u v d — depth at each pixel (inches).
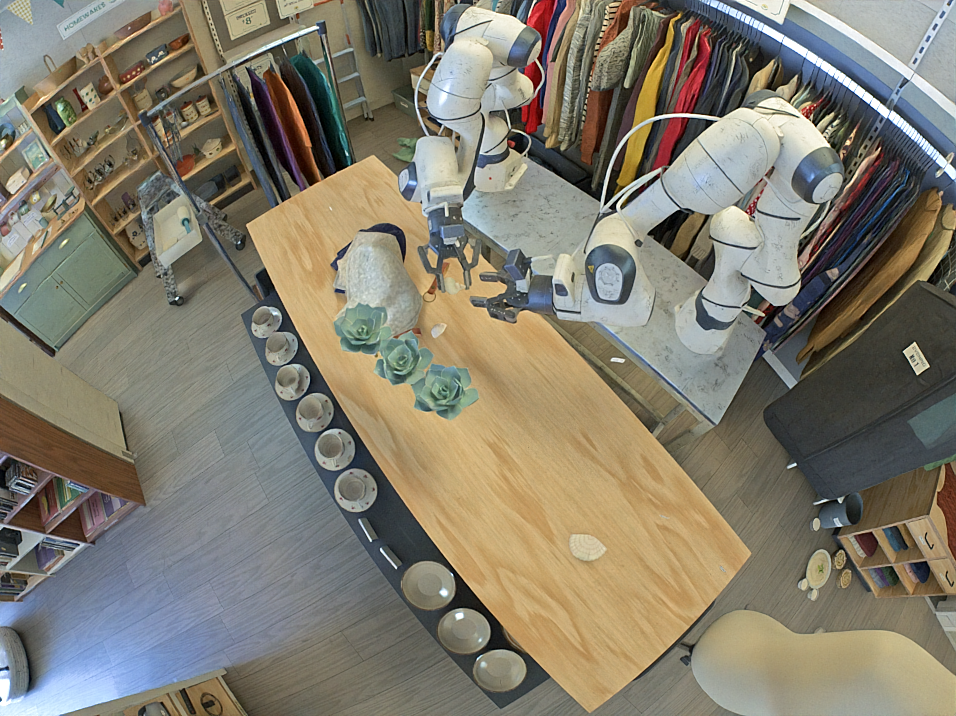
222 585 59.02
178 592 56.63
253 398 78.89
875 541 48.87
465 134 31.67
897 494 44.12
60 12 34.16
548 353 39.38
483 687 33.60
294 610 58.23
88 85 49.45
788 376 76.68
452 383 29.59
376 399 37.29
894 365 27.48
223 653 51.39
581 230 46.56
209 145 91.71
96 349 85.11
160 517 64.43
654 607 27.34
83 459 50.65
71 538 50.51
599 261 25.05
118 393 78.49
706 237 51.83
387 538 44.46
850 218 31.20
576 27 46.54
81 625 45.98
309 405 51.68
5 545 35.83
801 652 14.59
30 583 45.06
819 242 37.61
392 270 39.50
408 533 44.82
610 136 63.18
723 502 66.65
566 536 31.11
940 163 19.10
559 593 28.70
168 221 55.41
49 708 29.80
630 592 28.27
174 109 42.13
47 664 36.53
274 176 60.30
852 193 28.10
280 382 52.50
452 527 31.73
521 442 35.25
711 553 29.20
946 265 22.04
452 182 32.02
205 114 84.56
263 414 77.20
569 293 27.78
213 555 61.94
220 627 54.31
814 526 59.96
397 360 30.72
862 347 31.73
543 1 48.05
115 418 70.93
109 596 52.27
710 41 34.93
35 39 33.54
